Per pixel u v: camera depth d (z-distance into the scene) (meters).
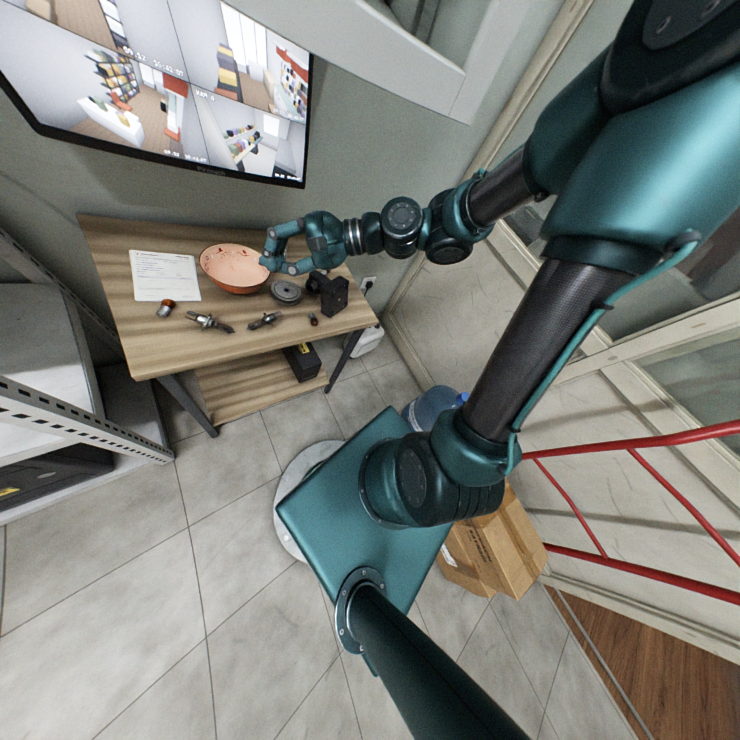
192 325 0.574
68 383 0.609
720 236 0.782
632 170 0.171
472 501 0.322
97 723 0.763
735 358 0.752
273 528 1.033
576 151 0.228
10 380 0.426
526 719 1.112
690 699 1.437
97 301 0.796
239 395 1.070
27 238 0.623
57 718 0.752
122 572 0.862
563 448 0.838
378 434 0.556
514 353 0.247
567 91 0.222
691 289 0.770
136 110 0.456
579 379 0.945
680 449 0.793
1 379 0.413
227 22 0.428
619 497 0.970
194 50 0.434
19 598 0.797
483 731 0.180
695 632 0.929
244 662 0.872
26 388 0.446
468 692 0.203
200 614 0.878
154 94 0.450
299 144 0.585
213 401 1.023
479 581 0.977
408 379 1.677
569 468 1.075
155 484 0.969
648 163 0.166
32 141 0.519
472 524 0.934
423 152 0.871
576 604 1.412
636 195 0.171
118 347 0.953
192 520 0.960
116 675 0.793
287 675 0.895
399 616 0.307
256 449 1.135
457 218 0.351
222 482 1.038
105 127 0.459
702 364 0.792
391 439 0.561
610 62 0.189
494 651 1.160
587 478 1.033
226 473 1.056
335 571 0.417
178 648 0.840
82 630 0.803
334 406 1.375
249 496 1.050
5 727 0.733
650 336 0.759
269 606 0.939
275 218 0.809
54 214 0.604
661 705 1.364
